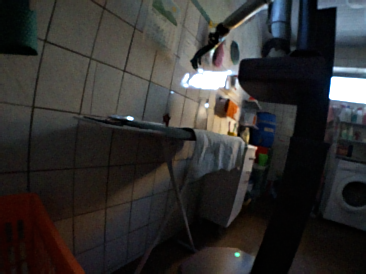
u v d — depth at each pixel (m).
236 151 0.880
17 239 0.377
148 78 0.773
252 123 2.256
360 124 1.832
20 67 0.362
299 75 0.370
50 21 0.392
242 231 1.464
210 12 1.090
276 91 0.495
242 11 0.649
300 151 0.438
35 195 0.407
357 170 1.632
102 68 0.573
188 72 1.021
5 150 0.368
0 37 0.297
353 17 1.520
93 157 0.617
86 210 0.618
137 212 0.878
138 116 0.774
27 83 0.385
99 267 0.703
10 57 0.338
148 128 0.432
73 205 0.568
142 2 0.632
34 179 0.442
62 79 0.465
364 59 1.897
